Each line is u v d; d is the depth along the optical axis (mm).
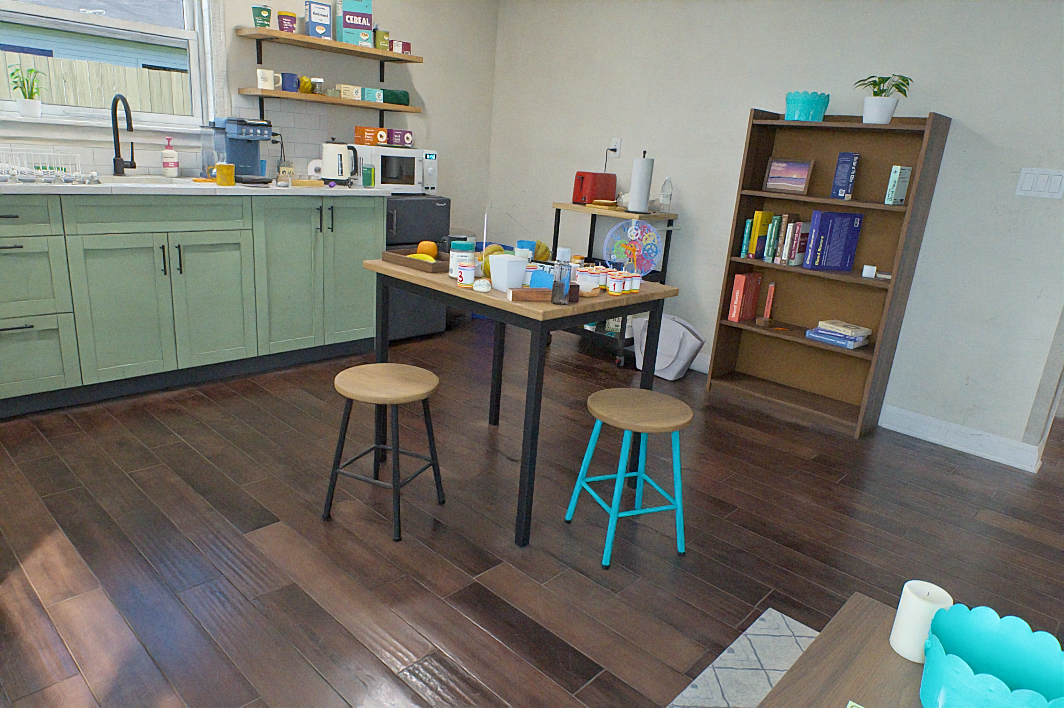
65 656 1557
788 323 3619
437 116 4532
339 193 3438
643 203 3741
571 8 4261
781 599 1968
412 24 4224
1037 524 2526
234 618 1719
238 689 1504
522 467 2057
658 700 1566
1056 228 2813
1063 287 2828
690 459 2842
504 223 4959
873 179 3229
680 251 4017
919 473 2883
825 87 3329
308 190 3314
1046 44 2740
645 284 2366
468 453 2736
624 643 1740
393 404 2047
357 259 3650
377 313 2445
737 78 3618
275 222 3268
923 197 2973
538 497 2434
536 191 4701
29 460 2411
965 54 2927
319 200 3396
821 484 2710
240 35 3480
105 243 2765
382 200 3661
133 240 2836
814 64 3346
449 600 1850
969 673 925
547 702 1535
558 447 2857
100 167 3209
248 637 1659
